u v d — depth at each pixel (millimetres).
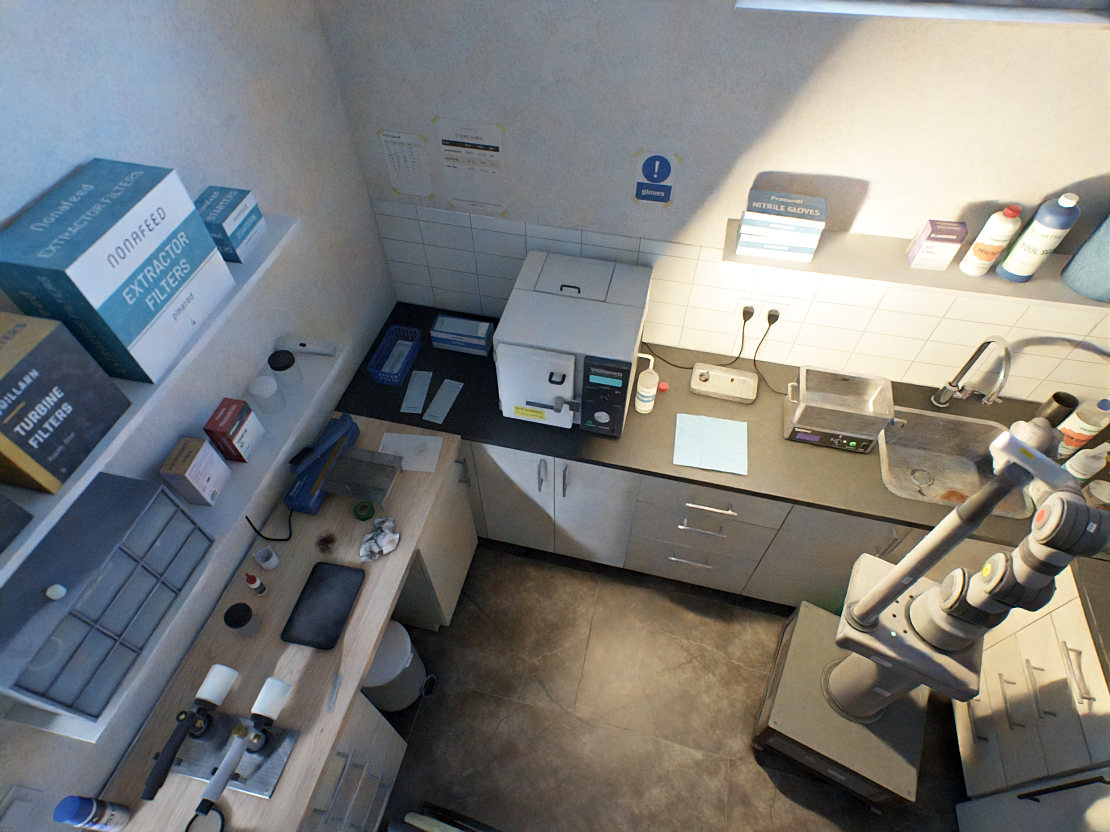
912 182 1740
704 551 2411
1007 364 1839
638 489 2183
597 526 2461
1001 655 2129
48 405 1004
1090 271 1657
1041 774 1865
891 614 1741
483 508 2574
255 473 1570
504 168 1993
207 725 1543
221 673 1564
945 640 1643
